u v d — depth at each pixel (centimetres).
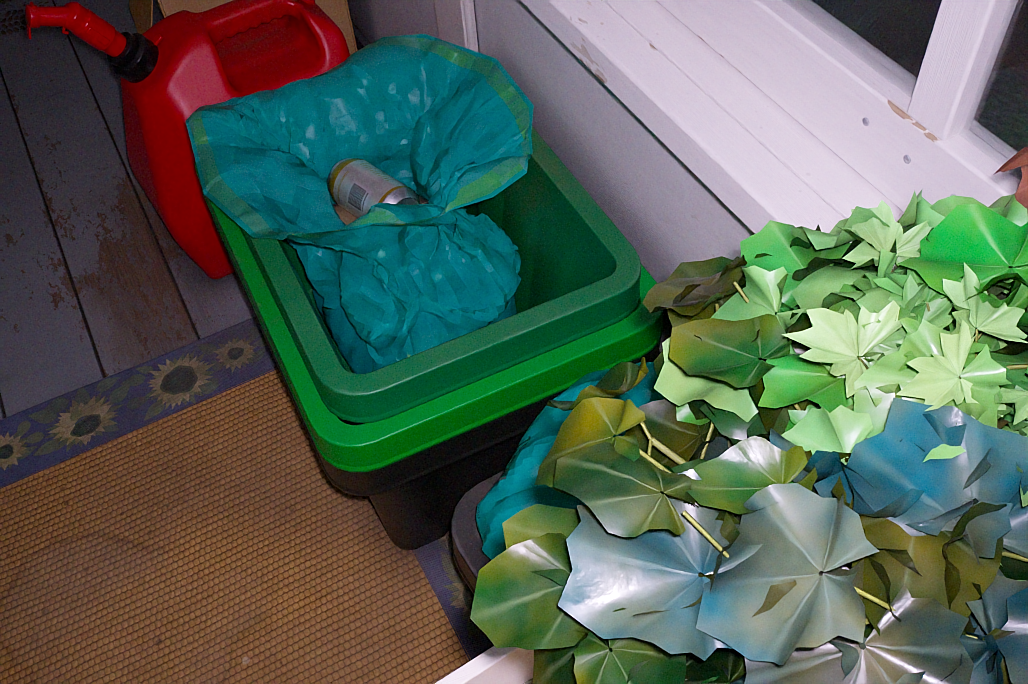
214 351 149.9
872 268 48.7
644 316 105.8
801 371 44.8
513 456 93.0
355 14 192.6
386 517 116.8
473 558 94.3
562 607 39.6
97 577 127.4
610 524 38.7
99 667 119.9
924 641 35.8
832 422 41.2
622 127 108.4
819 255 51.3
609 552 39.9
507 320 99.9
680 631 37.7
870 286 44.9
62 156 181.9
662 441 52.0
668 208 106.5
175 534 130.7
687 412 51.3
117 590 126.1
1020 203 47.4
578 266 113.7
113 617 123.8
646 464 41.4
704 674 40.8
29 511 134.2
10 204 174.4
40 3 215.0
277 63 147.0
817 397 43.0
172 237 166.9
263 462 137.0
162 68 138.0
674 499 41.2
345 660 118.6
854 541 35.7
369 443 96.4
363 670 117.7
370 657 118.7
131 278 161.4
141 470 137.3
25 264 164.8
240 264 112.5
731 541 40.5
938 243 45.3
